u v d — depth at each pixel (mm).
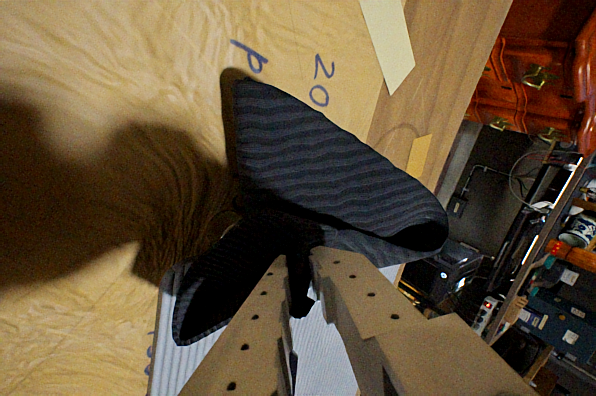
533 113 1157
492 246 2301
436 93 240
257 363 76
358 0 160
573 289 2005
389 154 233
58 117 105
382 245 154
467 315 2469
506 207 2220
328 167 138
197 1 116
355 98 186
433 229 173
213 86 131
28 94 99
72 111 106
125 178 124
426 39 207
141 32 109
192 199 145
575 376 2077
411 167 260
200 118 132
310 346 261
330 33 157
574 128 1093
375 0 167
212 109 134
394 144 232
